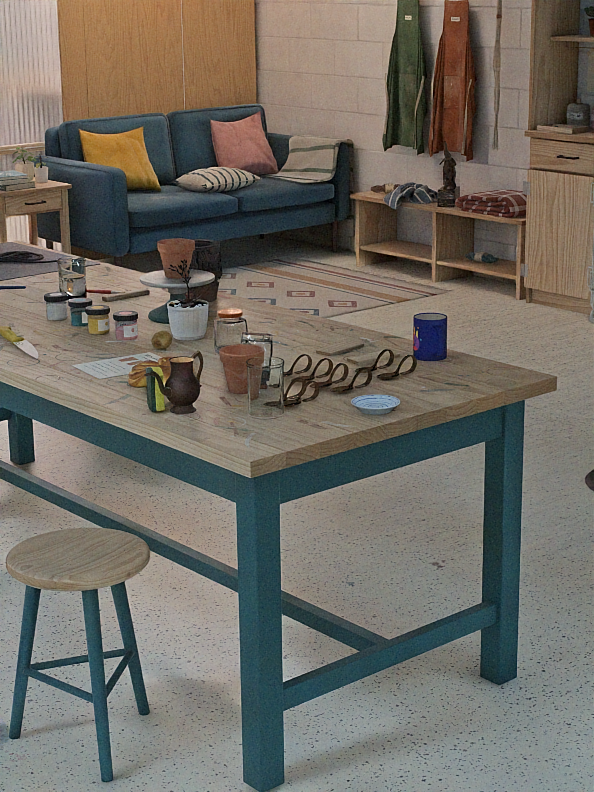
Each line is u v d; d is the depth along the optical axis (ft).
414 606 13.489
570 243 24.041
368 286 26.416
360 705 11.726
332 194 28.756
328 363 11.872
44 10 36.437
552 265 24.409
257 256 29.255
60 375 11.633
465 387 11.166
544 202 24.288
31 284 14.892
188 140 28.718
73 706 11.770
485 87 26.262
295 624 13.159
